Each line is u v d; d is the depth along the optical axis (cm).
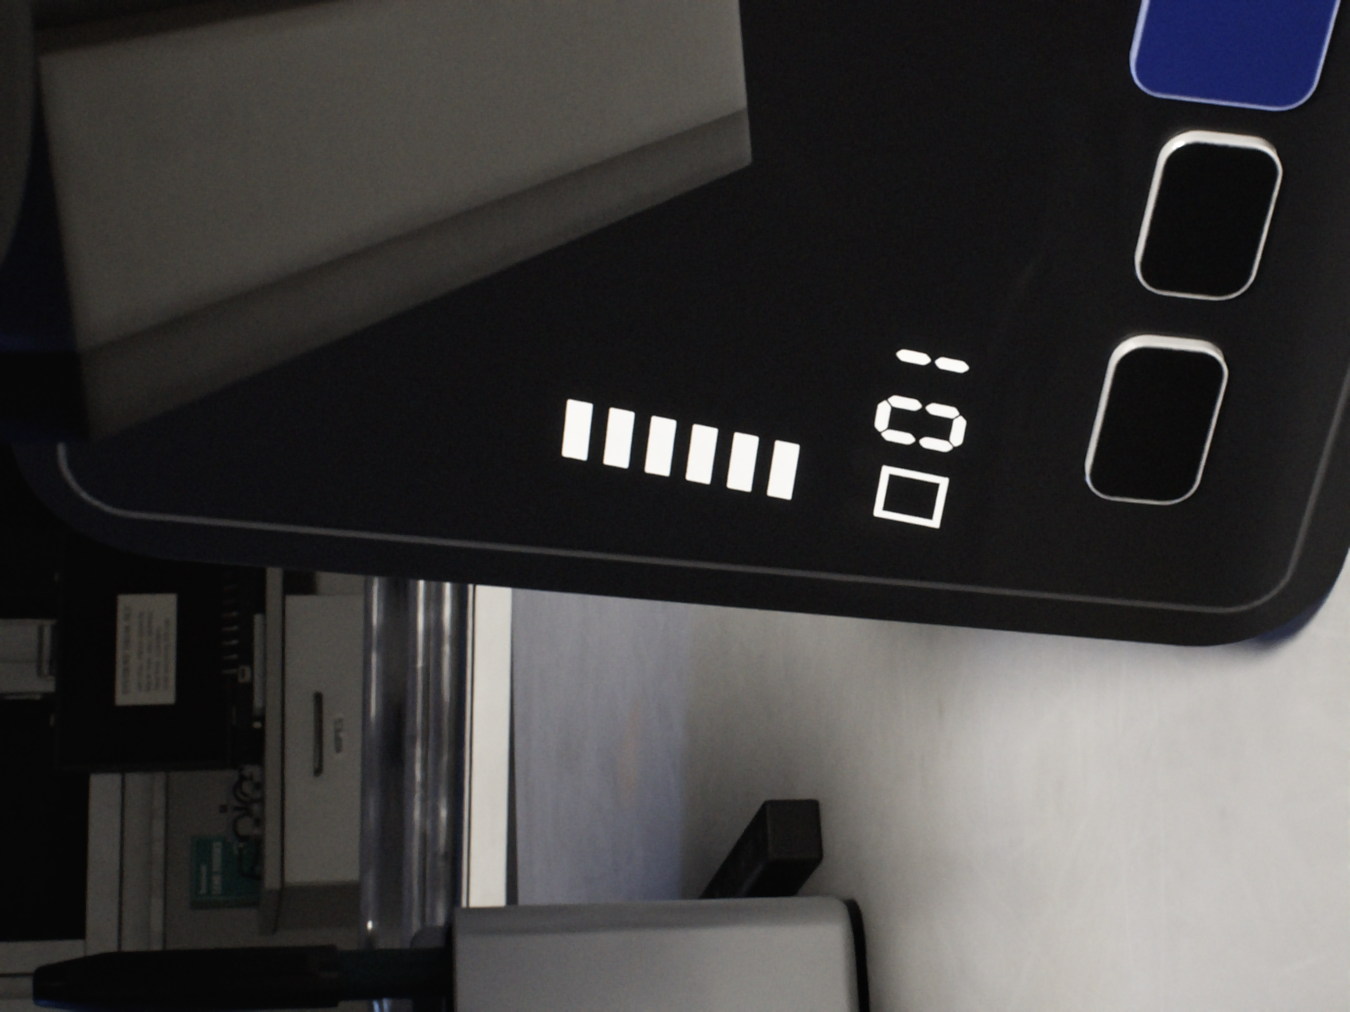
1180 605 30.5
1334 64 26.6
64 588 492.0
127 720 489.2
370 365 28.0
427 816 144.0
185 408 28.1
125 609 495.2
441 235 6.1
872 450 29.0
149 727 489.5
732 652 65.3
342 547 29.3
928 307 28.0
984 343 28.3
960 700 45.6
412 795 143.9
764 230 27.3
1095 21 26.2
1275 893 32.1
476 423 28.5
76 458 28.4
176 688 492.4
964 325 28.1
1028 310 28.1
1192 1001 34.8
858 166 27.0
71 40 5.0
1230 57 26.4
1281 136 27.1
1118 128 26.9
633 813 79.9
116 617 494.5
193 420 28.2
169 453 28.5
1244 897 33.1
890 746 50.2
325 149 5.6
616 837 83.1
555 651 98.1
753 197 27.1
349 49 5.7
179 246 5.1
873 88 26.5
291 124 5.4
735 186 27.0
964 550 29.8
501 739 145.4
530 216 6.5
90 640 492.4
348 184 5.7
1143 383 28.6
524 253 6.5
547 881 99.5
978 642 44.6
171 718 490.6
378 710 179.0
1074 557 30.0
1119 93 26.7
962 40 26.2
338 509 29.0
